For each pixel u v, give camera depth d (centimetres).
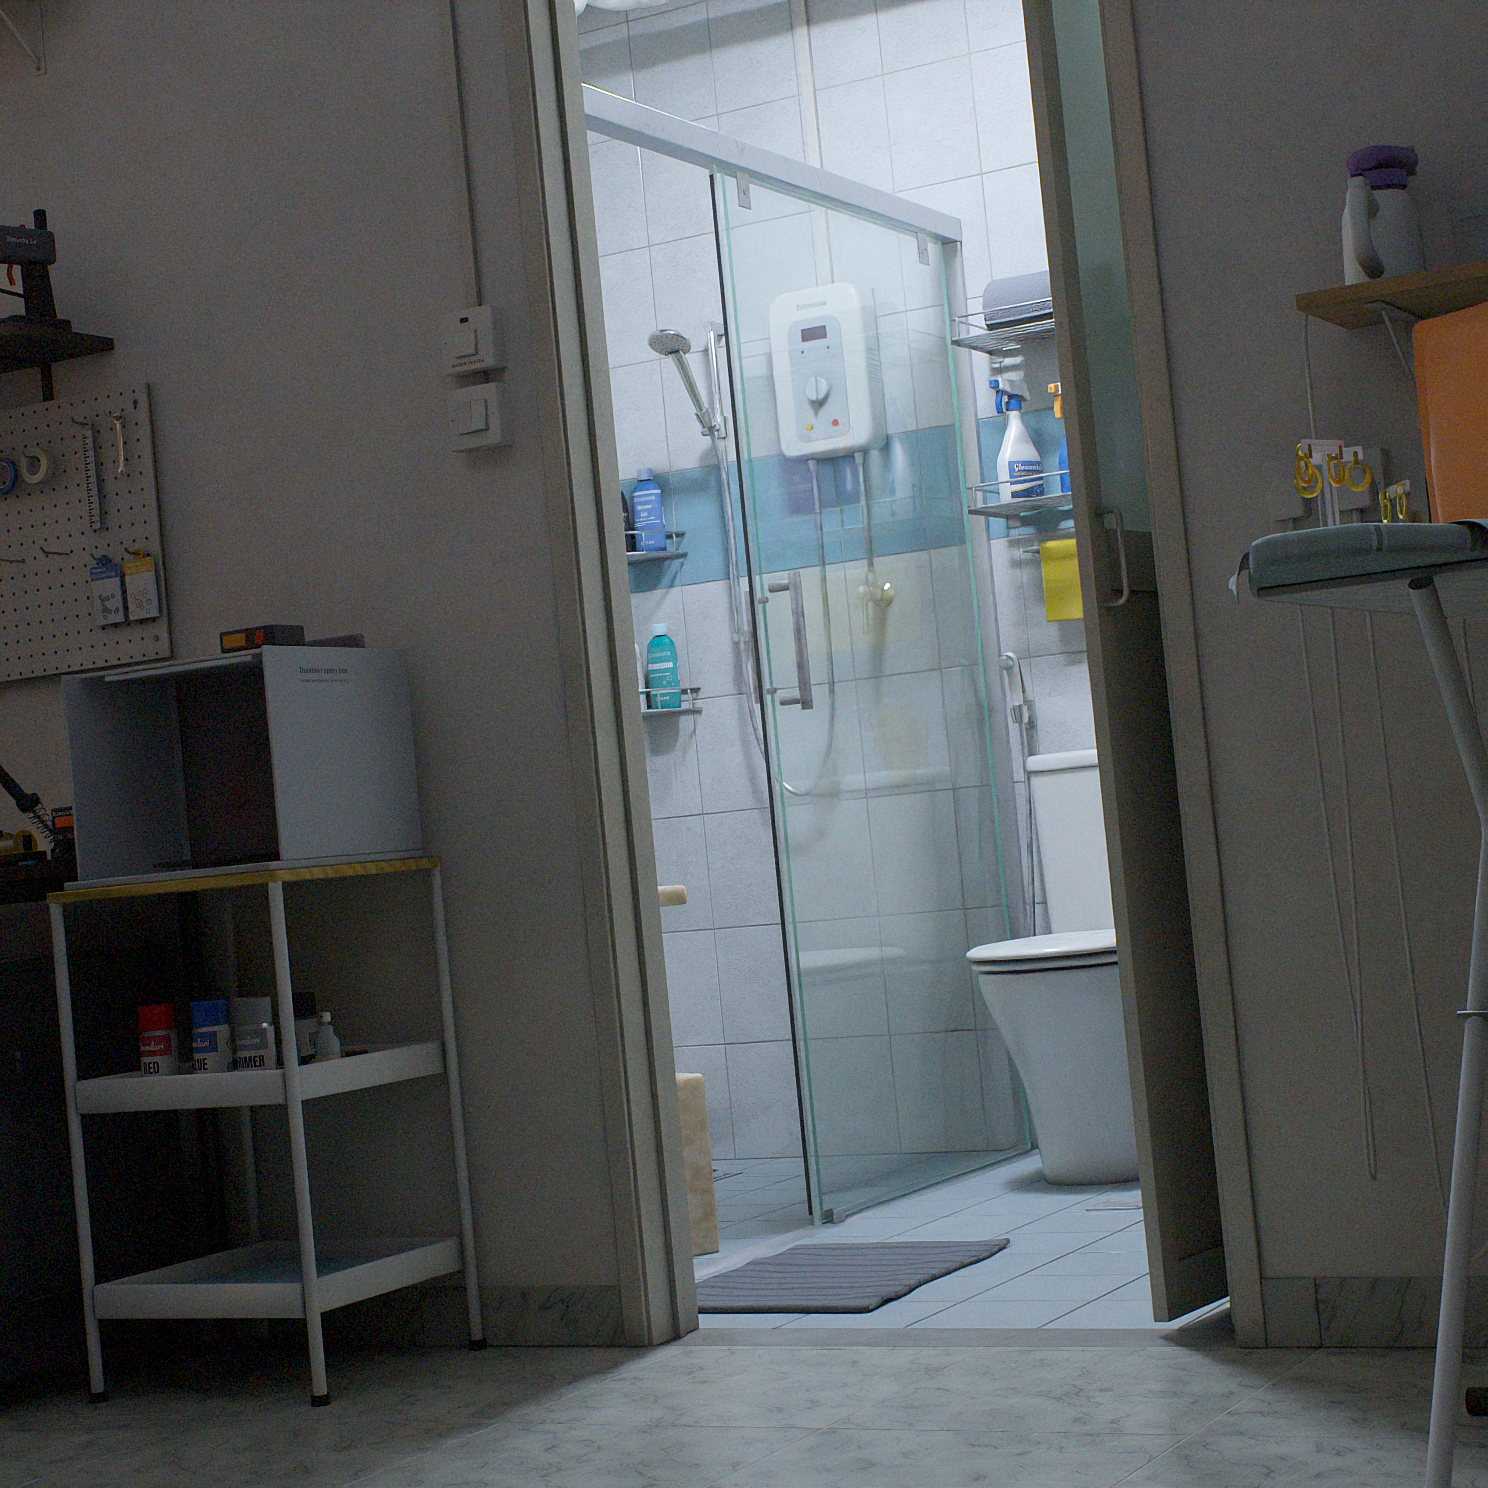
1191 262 350.2
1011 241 578.3
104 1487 329.9
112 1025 407.7
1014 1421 318.4
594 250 405.3
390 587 409.4
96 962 406.2
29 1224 389.2
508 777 400.0
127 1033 410.3
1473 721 244.8
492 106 399.7
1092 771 551.5
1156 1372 338.3
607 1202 393.1
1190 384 350.5
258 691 405.5
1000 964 507.8
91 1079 390.1
